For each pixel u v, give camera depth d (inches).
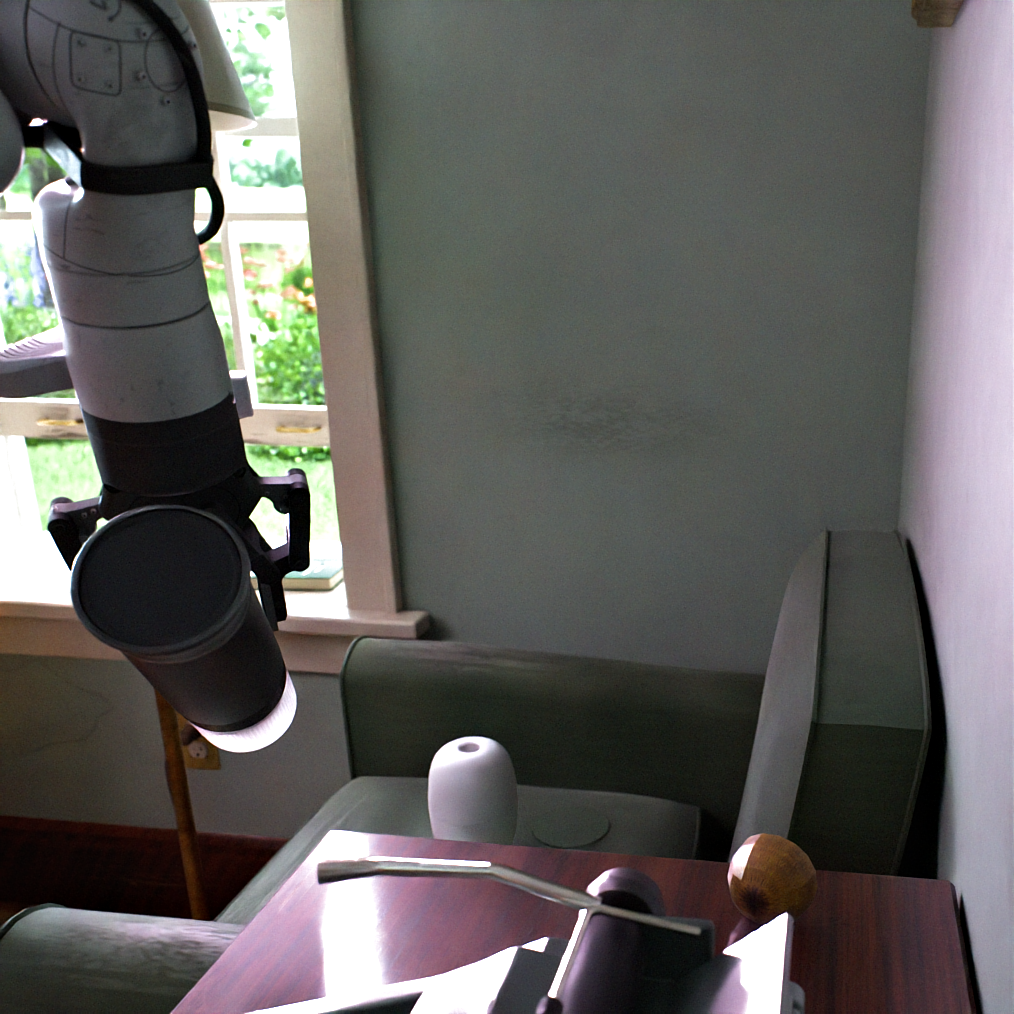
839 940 24.92
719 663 64.00
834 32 52.67
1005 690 21.99
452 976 18.56
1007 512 22.78
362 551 64.15
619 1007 15.69
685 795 58.97
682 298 57.65
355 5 55.28
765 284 56.84
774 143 54.62
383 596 64.90
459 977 18.38
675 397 59.37
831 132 54.10
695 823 56.70
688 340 58.30
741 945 17.20
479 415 61.22
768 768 33.97
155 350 20.19
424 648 60.64
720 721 57.18
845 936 25.07
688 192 55.92
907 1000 22.96
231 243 71.89
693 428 59.78
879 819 32.37
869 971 23.87
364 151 57.51
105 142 17.60
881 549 46.68
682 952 17.64
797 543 61.04
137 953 34.71
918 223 54.84
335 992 23.08
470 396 60.95
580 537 62.70
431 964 24.00
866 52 52.76
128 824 73.74
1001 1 27.45
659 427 60.02
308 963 24.00
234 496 23.48
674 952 17.66
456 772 48.05
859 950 24.58
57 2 16.58
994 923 22.01
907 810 32.12
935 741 35.05
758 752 37.15
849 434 58.71
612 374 59.45
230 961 24.05
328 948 24.52
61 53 16.74
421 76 55.92
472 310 59.39
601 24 53.98
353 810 55.29
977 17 32.67
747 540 61.38
